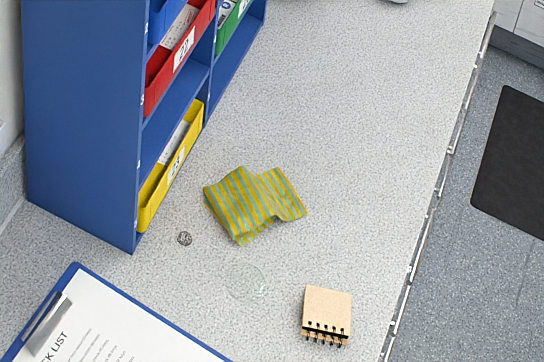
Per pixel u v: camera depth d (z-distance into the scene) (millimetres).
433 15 2105
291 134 1822
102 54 1384
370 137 1852
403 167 1819
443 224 3030
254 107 1849
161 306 1551
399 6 2104
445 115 1922
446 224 3032
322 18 2037
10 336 1472
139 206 1638
